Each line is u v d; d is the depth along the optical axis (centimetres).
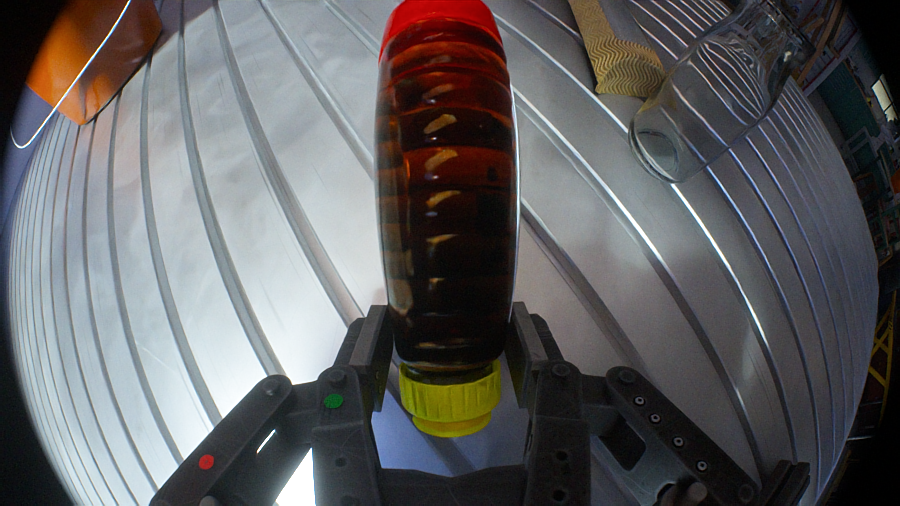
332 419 6.4
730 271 16.6
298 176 16.5
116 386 11.4
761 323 15.5
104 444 9.5
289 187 17.6
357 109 18.1
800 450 11.9
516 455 12.9
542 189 17.1
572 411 6.6
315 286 14.8
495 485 5.0
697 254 16.6
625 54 17.5
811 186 20.8
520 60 20.3
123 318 13.1
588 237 16.4
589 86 20.0
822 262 17.7
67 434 7.8
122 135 17.1
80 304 12.4
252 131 17.8
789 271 16.9
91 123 17.7
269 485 5.7
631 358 15.3
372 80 18.9
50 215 14.0
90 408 10.1
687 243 16.8
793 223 18.5
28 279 11.0
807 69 57.2
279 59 19.4
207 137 17.1
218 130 17.3
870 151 124.9
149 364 12.4
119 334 12.6
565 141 18.3
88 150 16.6
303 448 7.3
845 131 169.3
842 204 21.5
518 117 18.5
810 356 14.7
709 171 19.0
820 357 14.7
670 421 5.8
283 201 16.6
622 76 18.7
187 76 19.1
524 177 17.2
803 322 15.6
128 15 13.7
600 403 7.3
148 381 12.1
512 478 5.2
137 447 10.4
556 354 9.4
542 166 17.5
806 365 14.6
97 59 12.7
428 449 12.8
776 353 14.8
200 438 11.6
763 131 21.7
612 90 19.7
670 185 18.2
